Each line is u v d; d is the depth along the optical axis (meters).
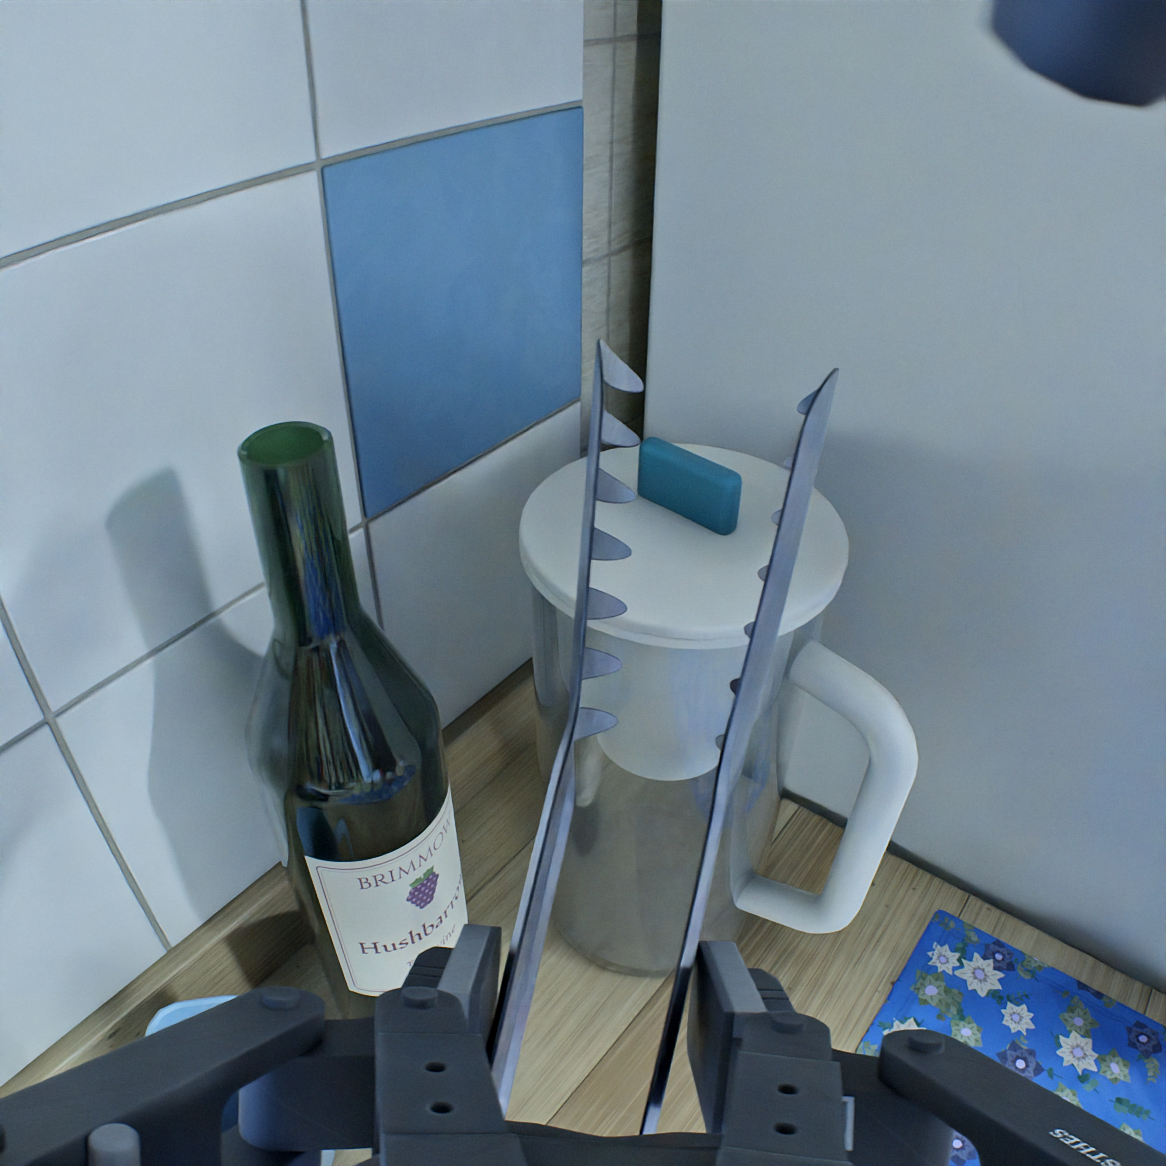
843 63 0.348
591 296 0.481
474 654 0.511
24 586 0.282
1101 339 0.338
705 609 0.314
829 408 0.176
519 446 0.471
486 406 0.438
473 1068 0.096
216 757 0.382
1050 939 0.464
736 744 0.168
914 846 0.534
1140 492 0.356
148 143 0.257
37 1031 0.348
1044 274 0.341
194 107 0.264
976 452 0.397
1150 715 0.398
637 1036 0.430
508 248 0.407
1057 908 0.485
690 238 0.436
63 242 0.251
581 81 0.399
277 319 0.324
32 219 0.238
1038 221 0.332
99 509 0.295
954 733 0.477
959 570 0.431
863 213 0.376
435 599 0.464
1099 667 0.405
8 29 0.211
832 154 0.371
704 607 0.314
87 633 0.308
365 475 0.392
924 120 0.340
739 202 0.410
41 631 0.293
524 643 0.549
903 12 0.323
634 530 0.344
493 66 0.355
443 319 0.392
